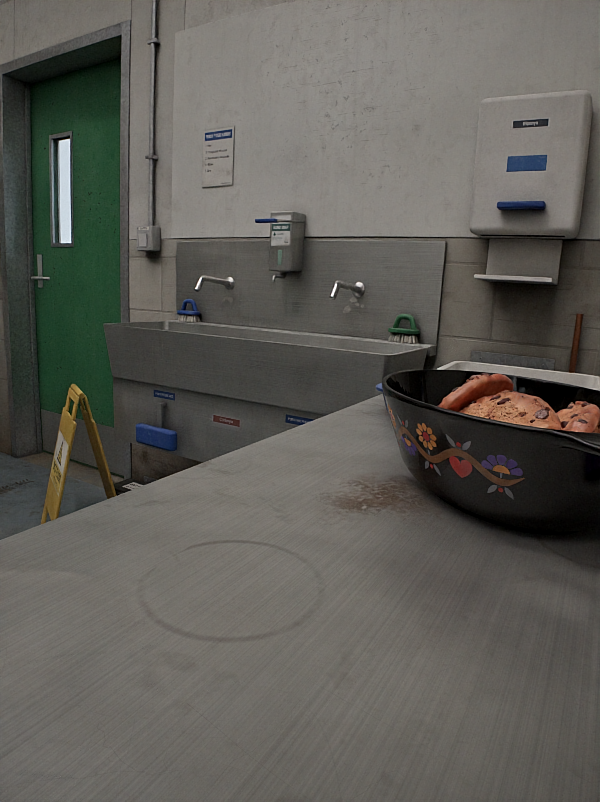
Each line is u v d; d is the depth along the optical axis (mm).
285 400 1528
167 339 1704
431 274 1628
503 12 1415
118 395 1919
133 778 148
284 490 378
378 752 162
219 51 1896
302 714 176
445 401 382
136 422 1892
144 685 185
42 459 2982
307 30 1714
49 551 274
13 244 2762
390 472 428
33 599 231
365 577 267
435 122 1559
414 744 166
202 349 1639
